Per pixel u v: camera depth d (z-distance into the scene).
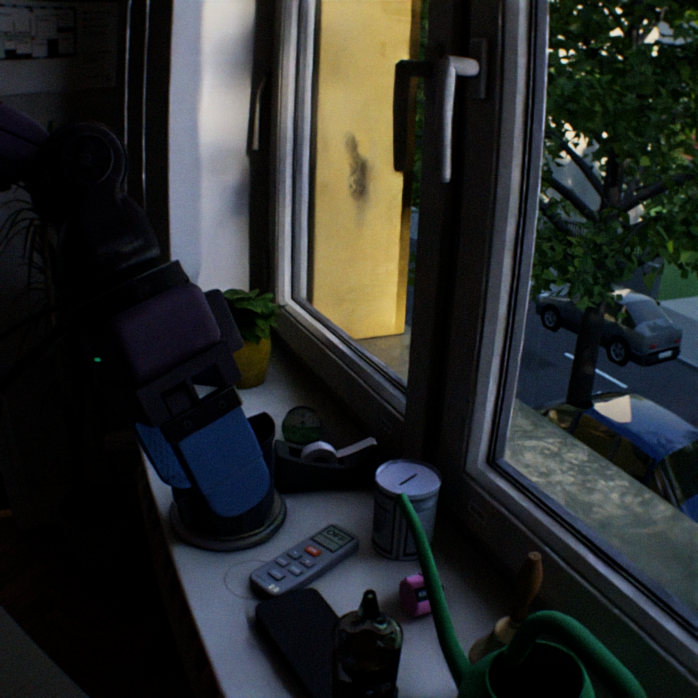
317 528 0.816
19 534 1.869
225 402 0.290
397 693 0.534
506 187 0.624
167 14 1.156
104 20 1.458
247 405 1.142
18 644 0.531
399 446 0.904
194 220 1.304
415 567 0.748
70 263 0.273
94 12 1.436
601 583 0.552
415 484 0.746
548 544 0.621
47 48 1.418
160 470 0.349
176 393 0.276
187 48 1.144
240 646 0.606
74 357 1.512
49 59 1.432
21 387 1.757
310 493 0.892
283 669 0.580
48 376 1.791
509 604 0.682
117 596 1.674
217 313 0.320
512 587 0.711
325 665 0.566
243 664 0.581
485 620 0.657
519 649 0.430
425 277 0.775
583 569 0.576
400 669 0.587
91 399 1.888
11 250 1.597
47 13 1.381
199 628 0.625
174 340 0.274
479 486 0.732
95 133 0.269
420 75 0.664
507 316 0.685
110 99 1.571
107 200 0.277
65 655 1.418
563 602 0.594
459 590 0.707
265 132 1.298
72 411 1.480
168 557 1.008
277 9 1.132
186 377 0.278
